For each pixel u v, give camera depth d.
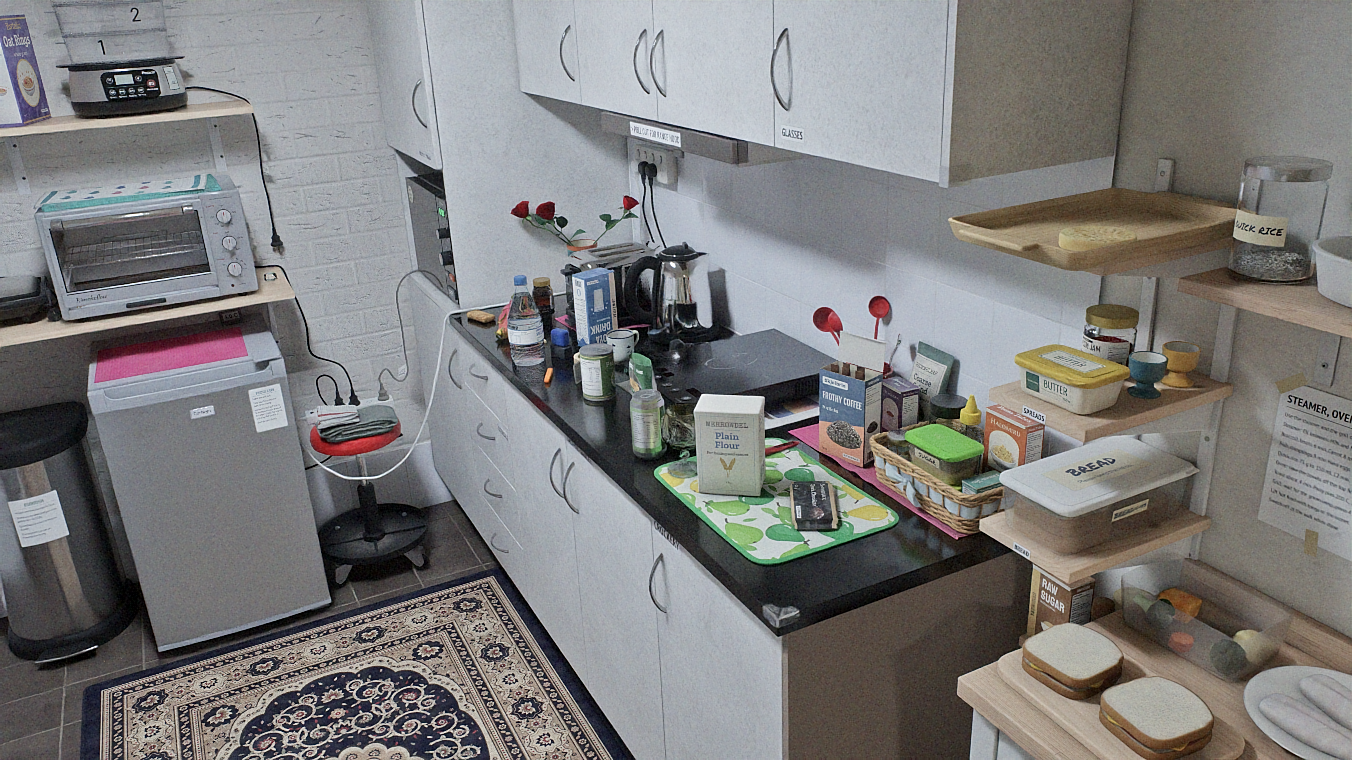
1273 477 1.392
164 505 2.812
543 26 2.577
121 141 2.964
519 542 2.827
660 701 2.064
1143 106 1.456
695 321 2.579
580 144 2.959
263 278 3.120
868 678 1.619
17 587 2.913
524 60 2.751
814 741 1.606
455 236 2.874
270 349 2.885
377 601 3.196
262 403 2.849
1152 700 1.245
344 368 3.282
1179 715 1.218
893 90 1.442
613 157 3.018
